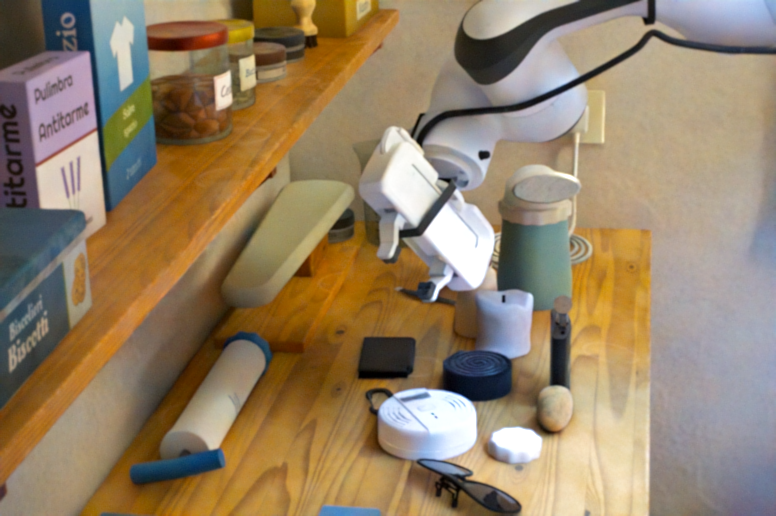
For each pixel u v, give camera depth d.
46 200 1.131
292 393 1.754
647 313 1.960
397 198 1.506
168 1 1.734
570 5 1.487
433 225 1.552
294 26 1.902
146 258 1.157
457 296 1.905
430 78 2.266
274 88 1.696
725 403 2.368
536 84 1.532
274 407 1.719
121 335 1.040
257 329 1.903
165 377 1.772
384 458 1.592
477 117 1.593
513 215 1.946
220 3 1.946
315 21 1.961
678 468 2.423
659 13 1.481
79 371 0.963
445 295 2.042
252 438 1.645
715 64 2.183
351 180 2.347
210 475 1.566
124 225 1.237
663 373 2.369
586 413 1.682
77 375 0.960
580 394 1.730
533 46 1.501
